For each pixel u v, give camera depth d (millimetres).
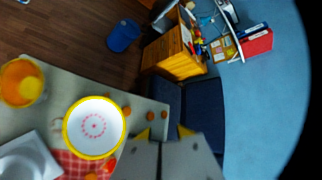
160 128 524
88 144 305
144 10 2024
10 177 78
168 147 109
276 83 519
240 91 804
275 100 496
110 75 1237
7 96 131
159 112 548
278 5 511
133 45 1574
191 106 1100
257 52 687
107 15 1433
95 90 389
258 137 521
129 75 1394
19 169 112
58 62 923
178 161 85
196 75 1279
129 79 1378
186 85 1267
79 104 304
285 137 331
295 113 320
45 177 188
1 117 172
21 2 715
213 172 60
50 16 939
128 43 1185
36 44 810
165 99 1044
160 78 1085
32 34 793
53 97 295
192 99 1124
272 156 357
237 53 916
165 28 1385
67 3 1094
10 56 628
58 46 951
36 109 251
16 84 174
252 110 650
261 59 681
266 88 591
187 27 1147
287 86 427
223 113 817
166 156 95
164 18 1442
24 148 175
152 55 1325
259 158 436
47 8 924
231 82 912
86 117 338
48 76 299
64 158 255
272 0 566
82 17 1188
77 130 305
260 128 536
